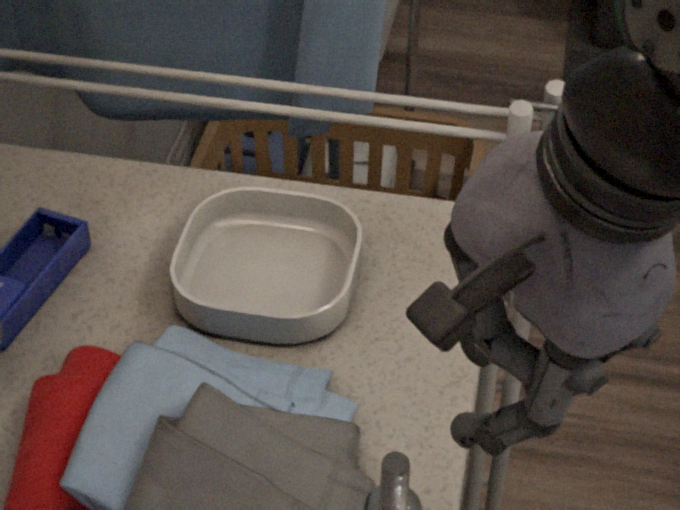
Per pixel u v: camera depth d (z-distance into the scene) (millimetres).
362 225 909
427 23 2740
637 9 382
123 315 845
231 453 705
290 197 892
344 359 817
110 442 718
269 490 694
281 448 719
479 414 577
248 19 1045
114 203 926
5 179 946
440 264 881
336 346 825
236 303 849
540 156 461
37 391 770
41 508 707
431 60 2641
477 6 2789
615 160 415
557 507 1838
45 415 751
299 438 735
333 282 864
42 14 1102
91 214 918
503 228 482
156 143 2205
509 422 547
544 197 468
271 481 704
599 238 459
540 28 2727
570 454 1907
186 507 683
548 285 475
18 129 1602
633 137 403
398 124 890
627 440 1926
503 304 532
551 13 2769
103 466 705
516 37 2702
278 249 887
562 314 481
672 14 372
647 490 1860
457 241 507
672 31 374
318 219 900
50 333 834
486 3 2797
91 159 963
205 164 1634
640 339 520
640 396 1988
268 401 754
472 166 1613
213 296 854
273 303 849
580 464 1894
